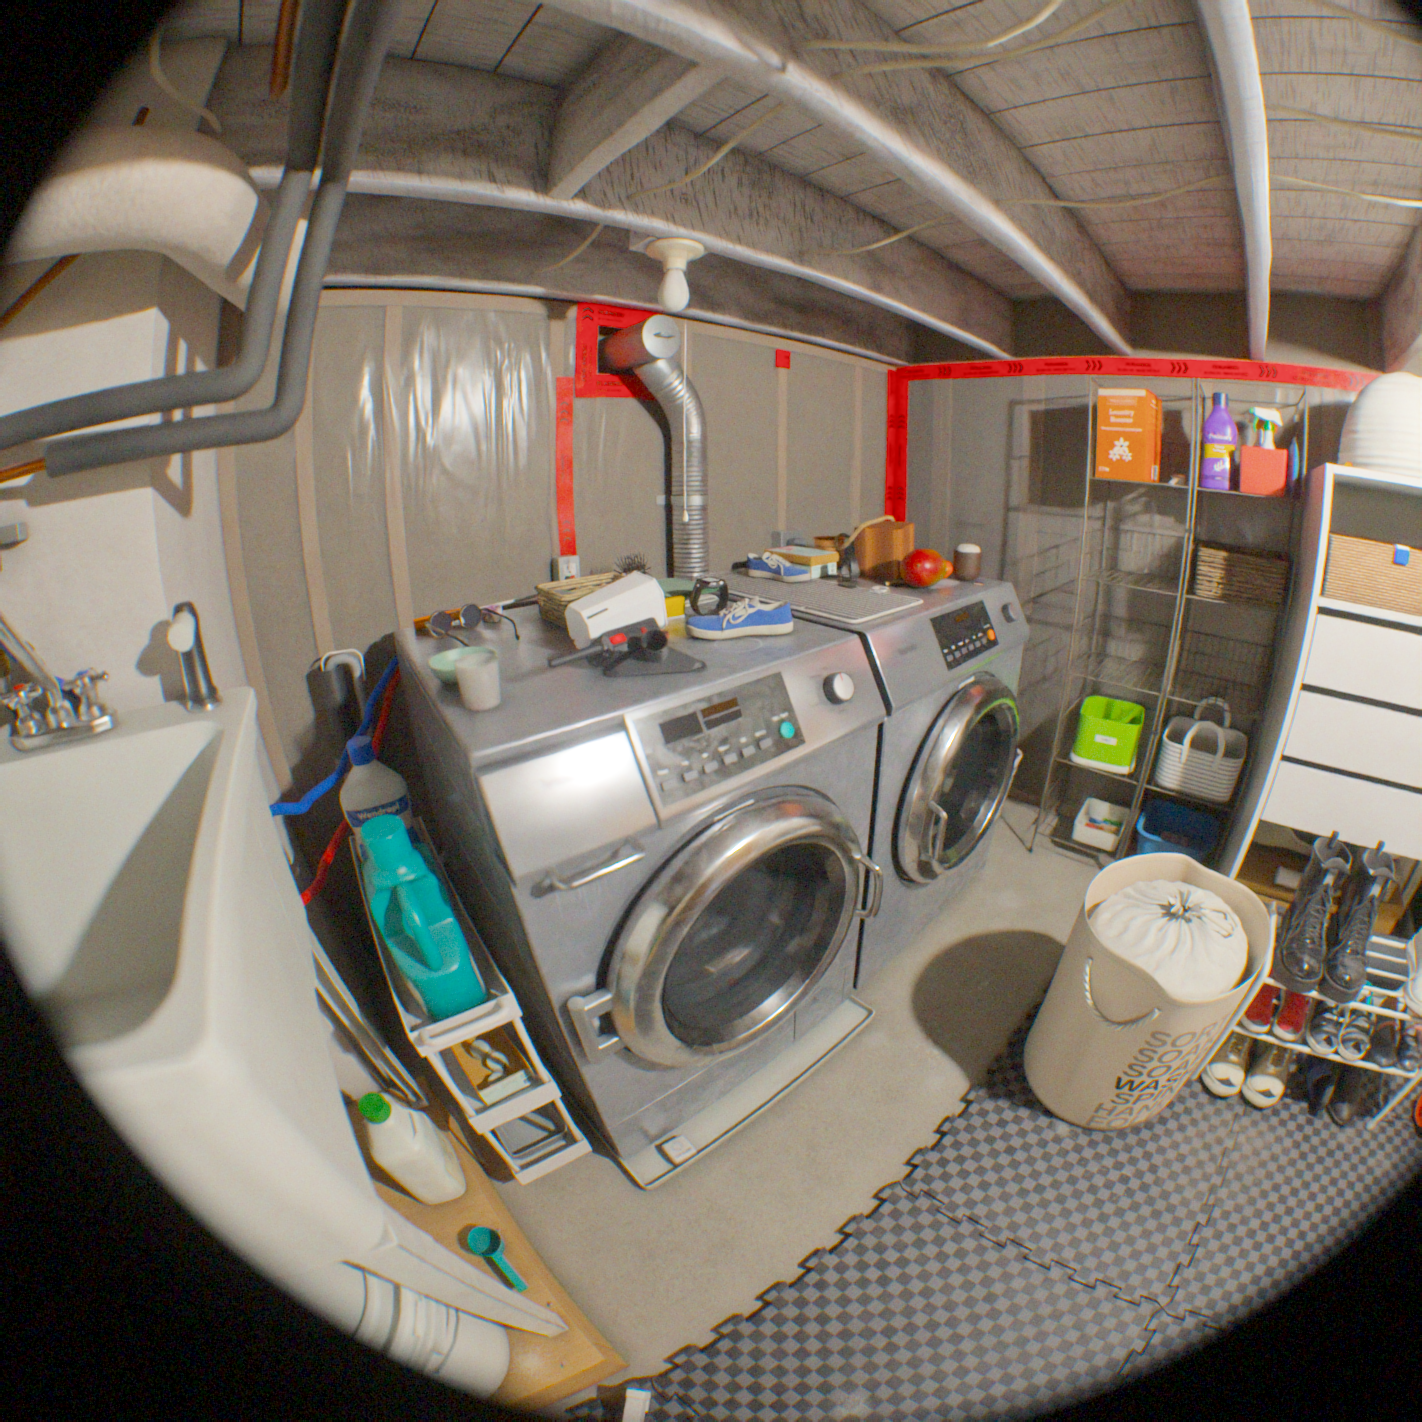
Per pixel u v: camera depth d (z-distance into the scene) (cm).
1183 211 91.5
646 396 145.9
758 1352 35.7
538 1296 34.3
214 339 65.2
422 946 52.6
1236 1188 47.6
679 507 152.6
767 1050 99.3
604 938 65.5
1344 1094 53.1
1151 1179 58.1
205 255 31.1
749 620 100.4
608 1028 68.4
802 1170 76.1
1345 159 48.5
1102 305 127.9
